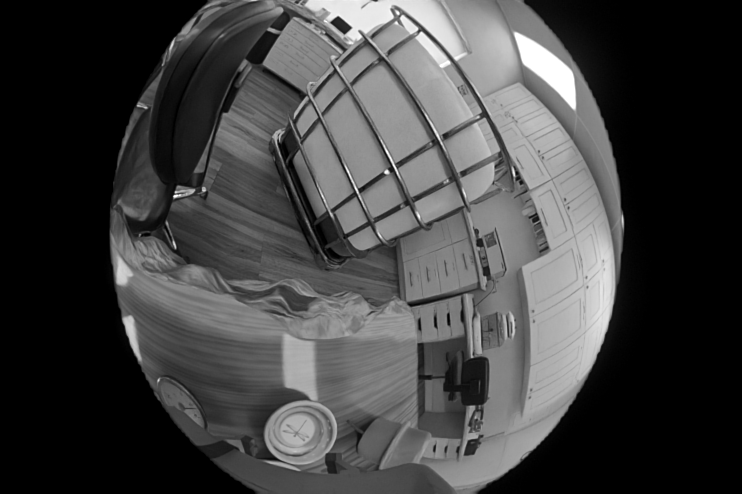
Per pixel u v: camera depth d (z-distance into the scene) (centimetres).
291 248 99.3
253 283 18.3
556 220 83.9
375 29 46.9
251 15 6.2
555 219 85.0
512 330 90.0
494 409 83.7
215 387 6.7
